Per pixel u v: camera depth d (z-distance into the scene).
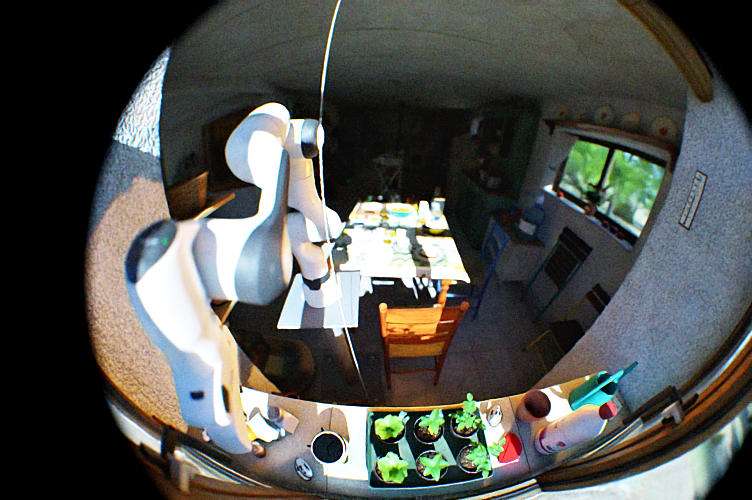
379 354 1.585
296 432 0.375
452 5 0.480
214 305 0.561
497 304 2.244
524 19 0.478
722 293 0.201
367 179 5.847
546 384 1.035
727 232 0.173
